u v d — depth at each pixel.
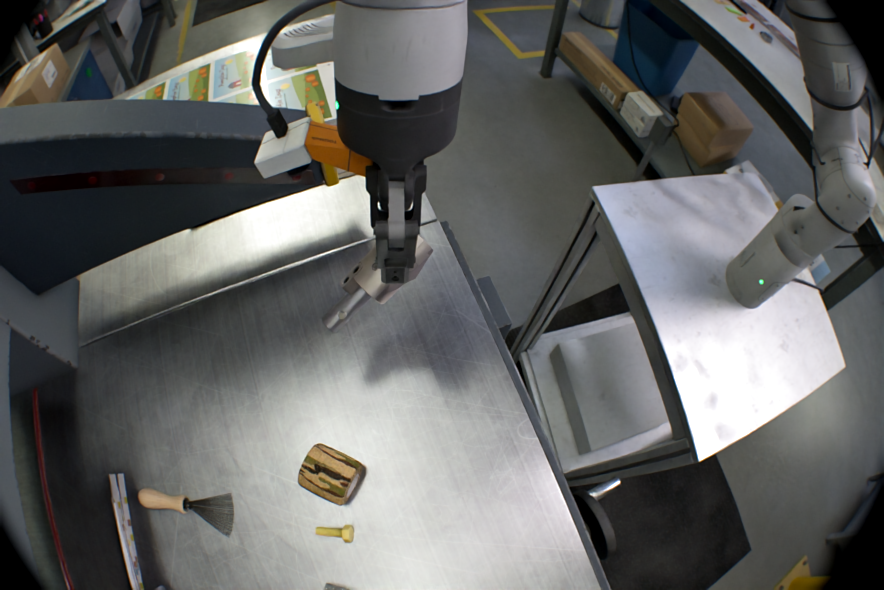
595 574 0.382
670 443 0.563
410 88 0.213
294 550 0.389
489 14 2.377
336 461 0.392
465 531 0.405
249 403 0.457
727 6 1.054
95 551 0.353
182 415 0.445
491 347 0.492
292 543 0.392
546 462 0.436
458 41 0.206
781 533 1.100
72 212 0.336
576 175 1.782
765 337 0.568
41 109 0.258
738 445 1.281
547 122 1.921
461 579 0.381
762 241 0.512
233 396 0.459
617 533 1.170
